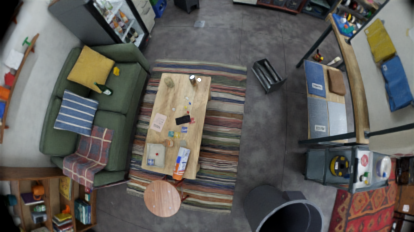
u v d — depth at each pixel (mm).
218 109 1626
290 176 1436
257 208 975
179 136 1135
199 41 1871
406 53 321
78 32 1016
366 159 718
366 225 1154
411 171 1003
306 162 1334
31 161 705
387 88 465
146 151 1111
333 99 1413
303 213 938
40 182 716
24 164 615
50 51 820
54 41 829
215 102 1645
